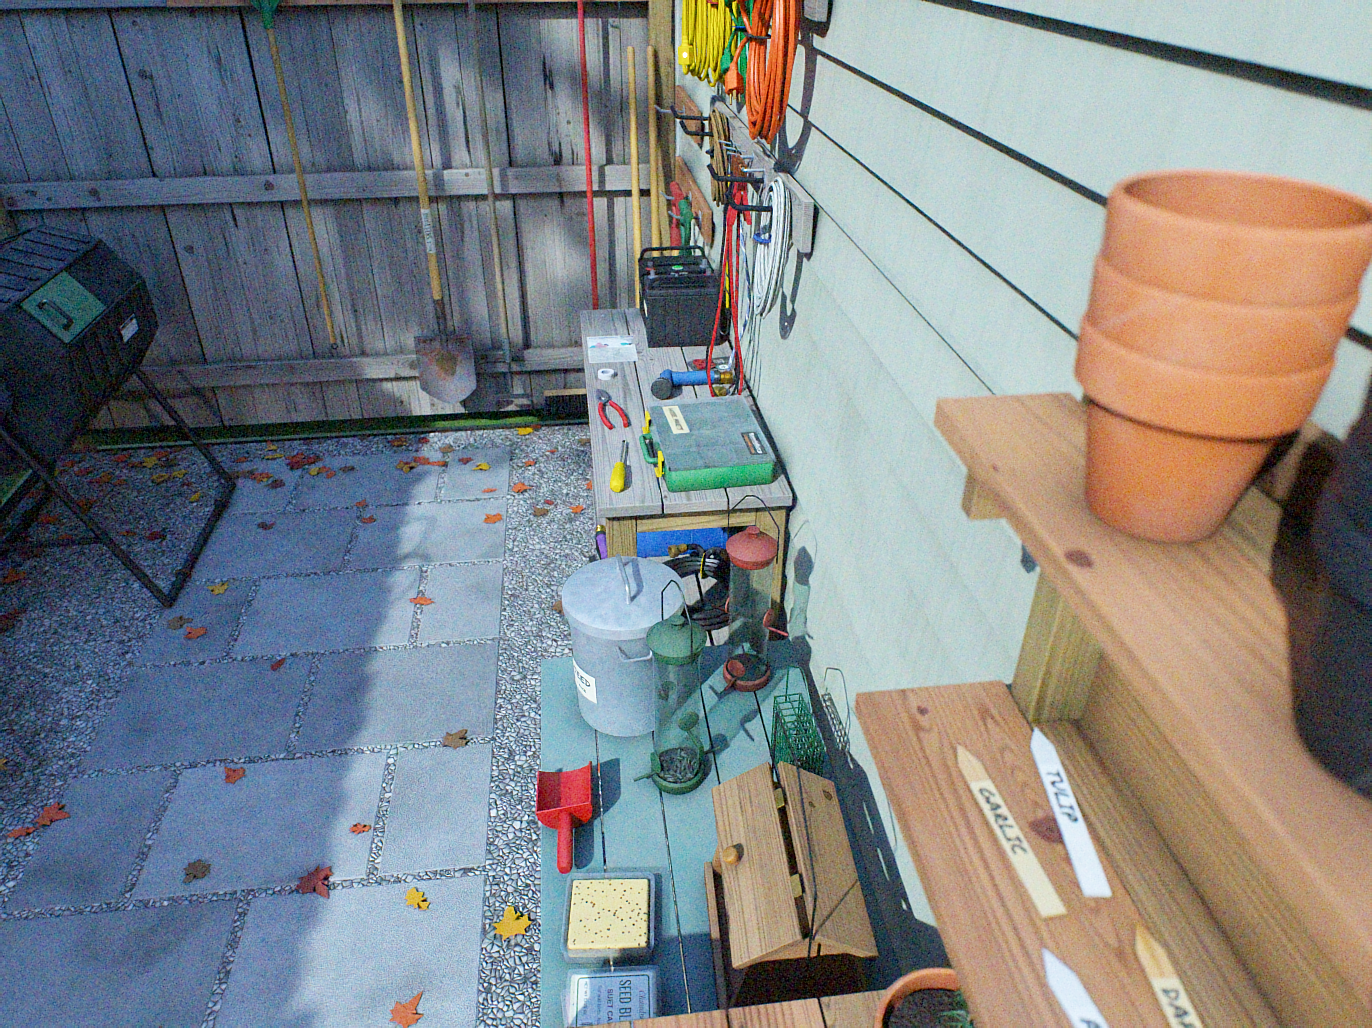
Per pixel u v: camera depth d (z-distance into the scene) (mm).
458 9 3271
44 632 2895
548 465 3768
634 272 3836
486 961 1994
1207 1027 546
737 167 1948
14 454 2710
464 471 3724
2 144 3312
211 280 3645
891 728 744
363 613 2973
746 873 1245
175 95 3301
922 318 1201
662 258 2691
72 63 3211
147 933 2042
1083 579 470
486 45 3340
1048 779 698
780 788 1319
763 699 1791
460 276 3756
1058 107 828
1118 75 743
